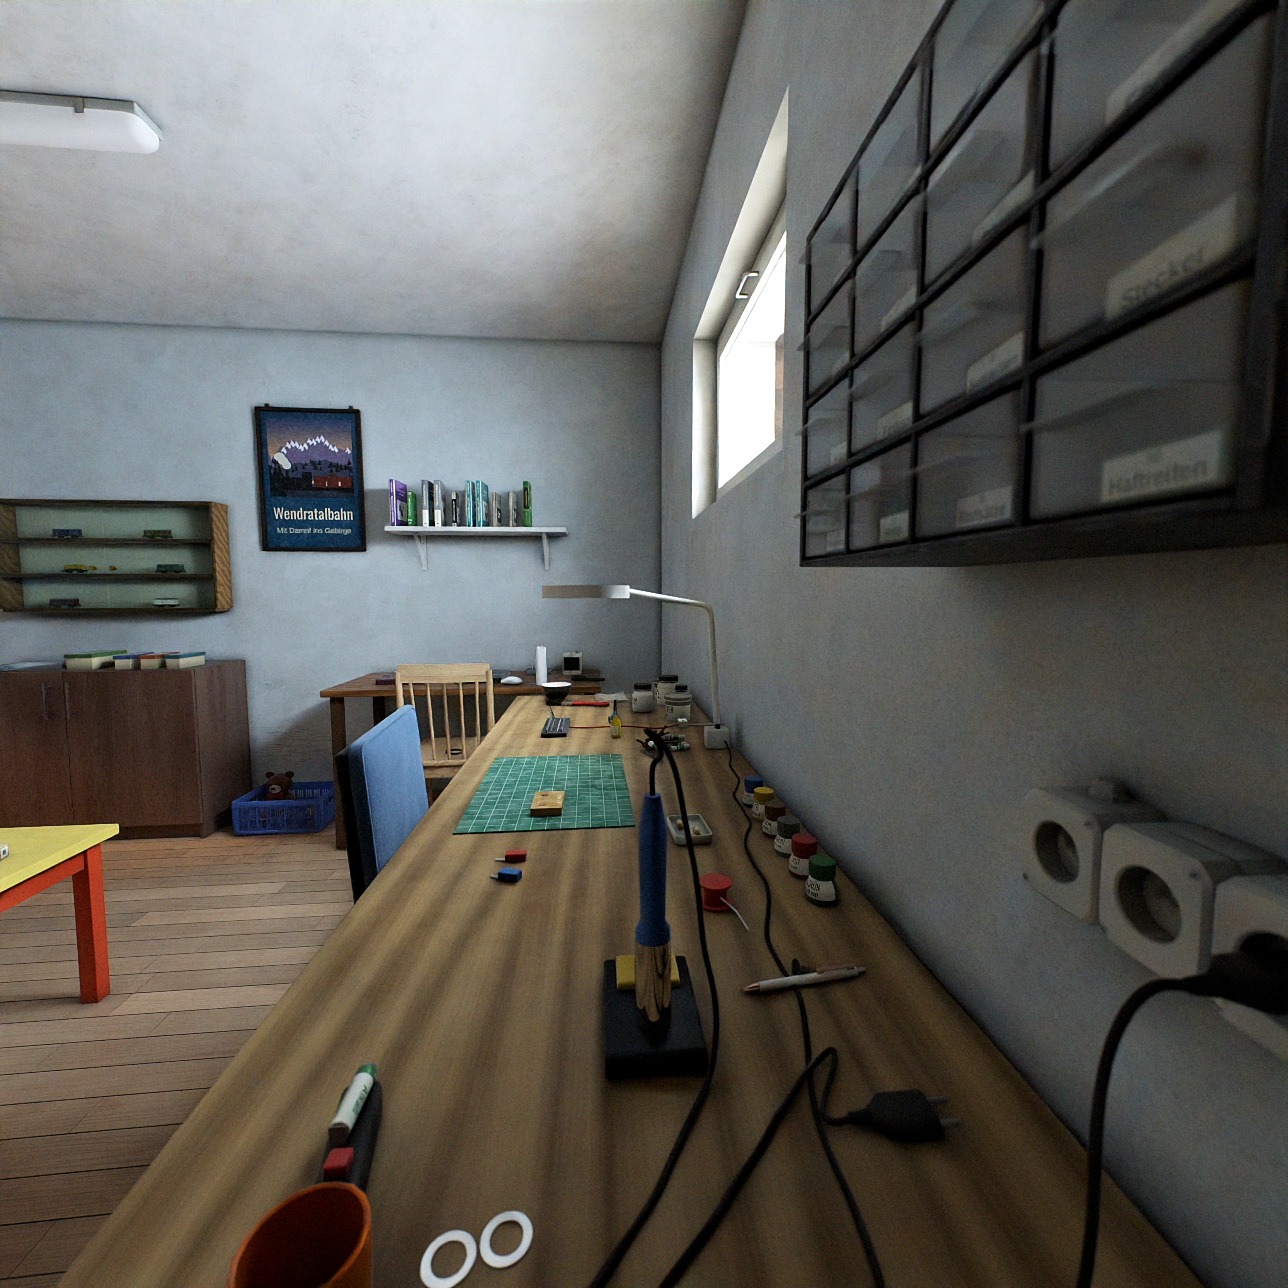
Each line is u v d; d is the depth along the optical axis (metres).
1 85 1.634
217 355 3.093
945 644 0.616
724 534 1.680
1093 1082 0.439
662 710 2.001
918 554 0.382
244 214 2.163
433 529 3.014
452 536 3.260
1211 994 0.267
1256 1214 0.334
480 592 3.296
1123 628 0.409
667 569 3.068
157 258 2.450
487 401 3.220
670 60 1.540
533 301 2.792
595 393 3.264
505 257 2.429
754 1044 0.526
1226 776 0.344
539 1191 0.399
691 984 0.575
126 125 1.683
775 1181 0.406
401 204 2.102
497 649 3.329
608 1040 0.502
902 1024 0.551
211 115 1.722
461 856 0.900
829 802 0.930
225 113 1.715
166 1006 1.721
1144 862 0.340
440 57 1.533
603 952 0.659
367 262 2.468
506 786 1.213
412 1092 0.478
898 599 0.711
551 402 3.248
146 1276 0.354
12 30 1.477
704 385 2.210
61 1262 1.076
